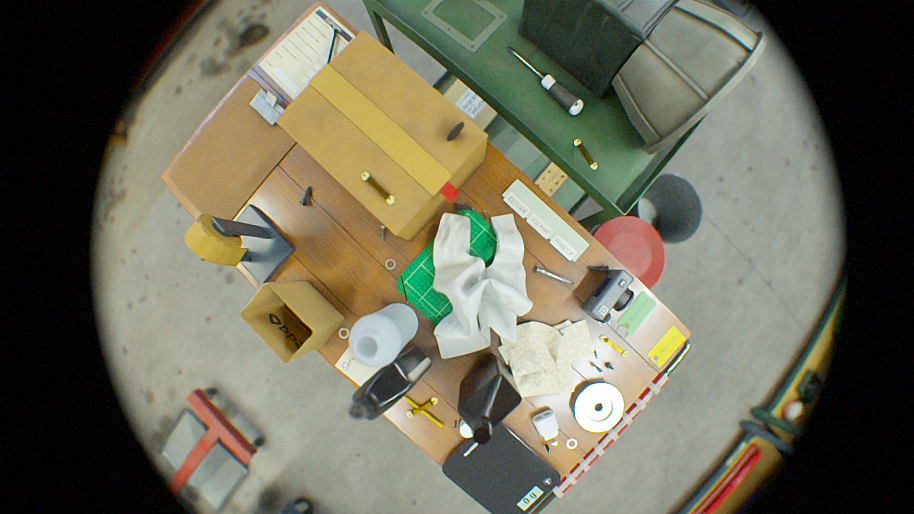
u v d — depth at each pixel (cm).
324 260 71.6
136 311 147.9
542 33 64.7
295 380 146.1
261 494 144.3
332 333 70.0
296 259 71.7
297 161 72.4
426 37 70.9
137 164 150.6
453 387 70.4
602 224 111.3
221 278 148.1
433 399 70.0
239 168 72.2
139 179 150.3
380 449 144.8
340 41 73.3
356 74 58.2
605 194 69.4
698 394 144.3
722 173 147.7
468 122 57.7
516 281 69.0
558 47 65.2
